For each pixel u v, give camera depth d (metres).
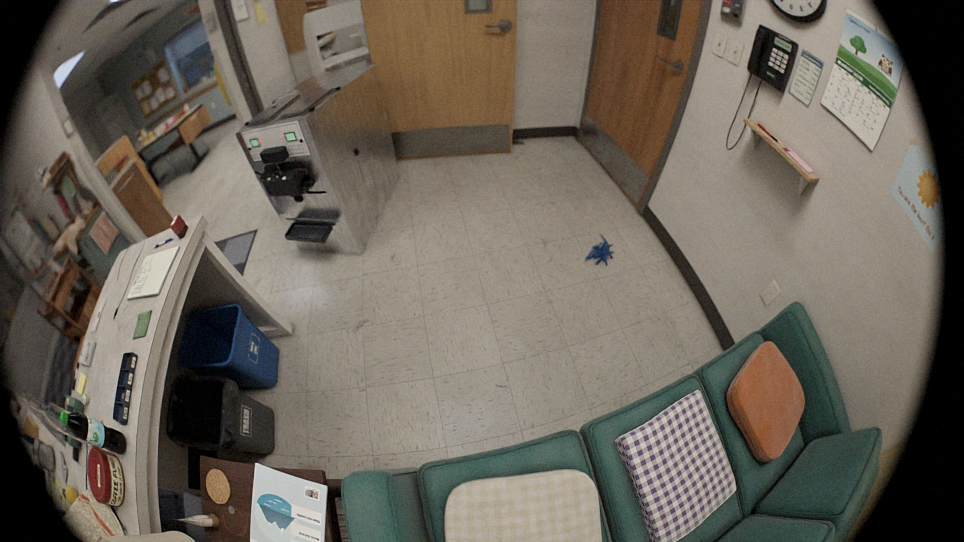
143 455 0.269
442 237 1.681
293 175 1.131
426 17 1.380
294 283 1.516
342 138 1.264
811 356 0.483
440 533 0.500
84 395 0.256
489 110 1.923
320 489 0.447
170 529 0.472
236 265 1.625
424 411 1.089
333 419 1.055
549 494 0.486
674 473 0.480
